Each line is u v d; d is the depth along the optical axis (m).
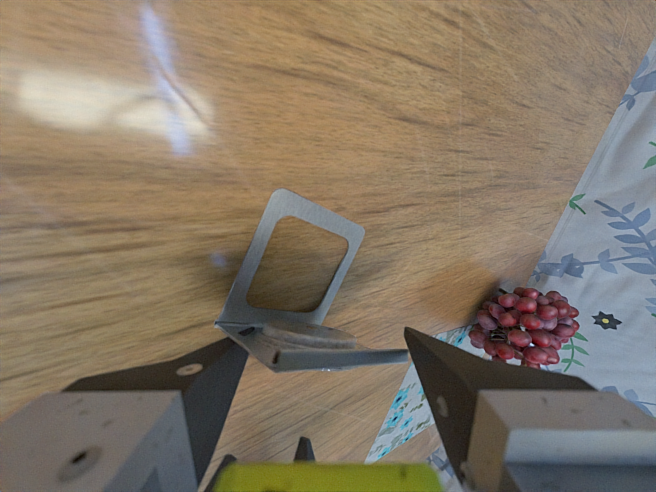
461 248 0.243
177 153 0.093
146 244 0.101
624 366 0.330
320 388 0.214
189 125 0.092
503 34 0.155
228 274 0.125
